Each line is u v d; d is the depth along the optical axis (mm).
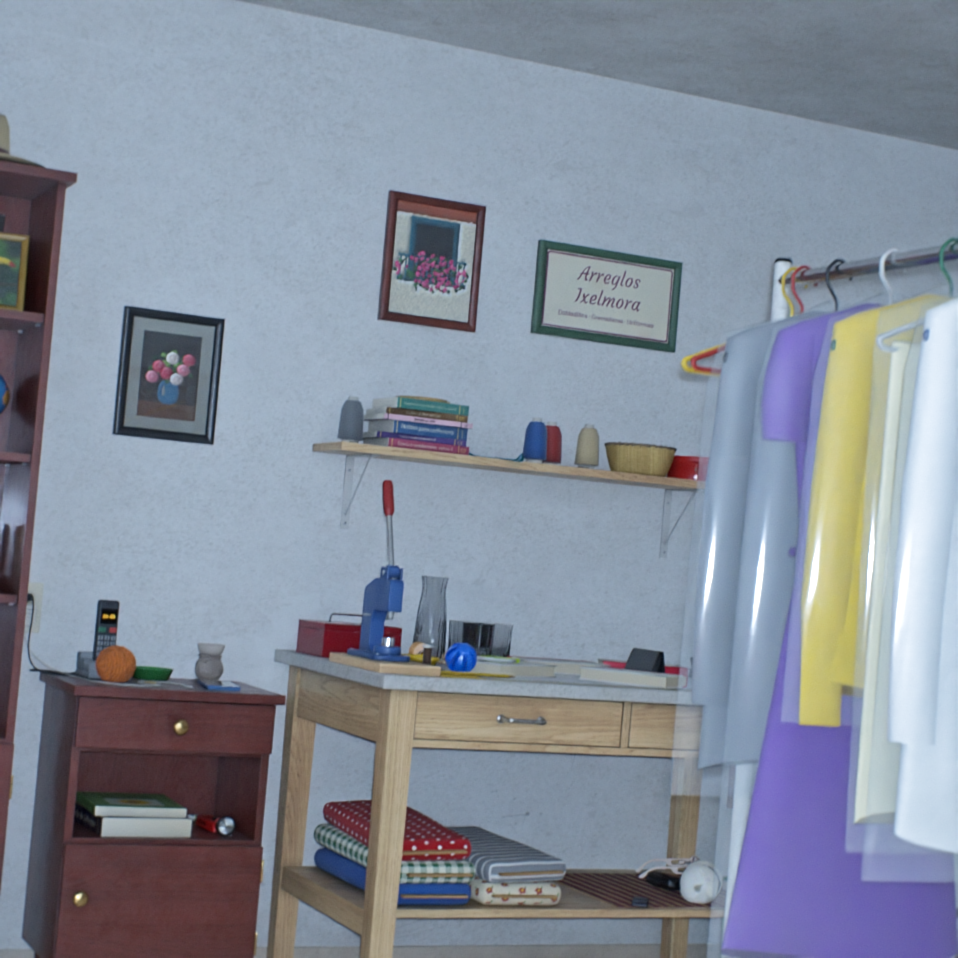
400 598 4146
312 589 4645
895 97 4954
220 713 4180
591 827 4962
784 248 5225
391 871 4006
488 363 4847
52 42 4389
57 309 4390
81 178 4415
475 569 4828
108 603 4286
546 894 4248
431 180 4785
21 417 4213
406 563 4749
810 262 5260
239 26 4577
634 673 4322
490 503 4847
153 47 4489
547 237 4920
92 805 4163
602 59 4825
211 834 4266
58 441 4389
